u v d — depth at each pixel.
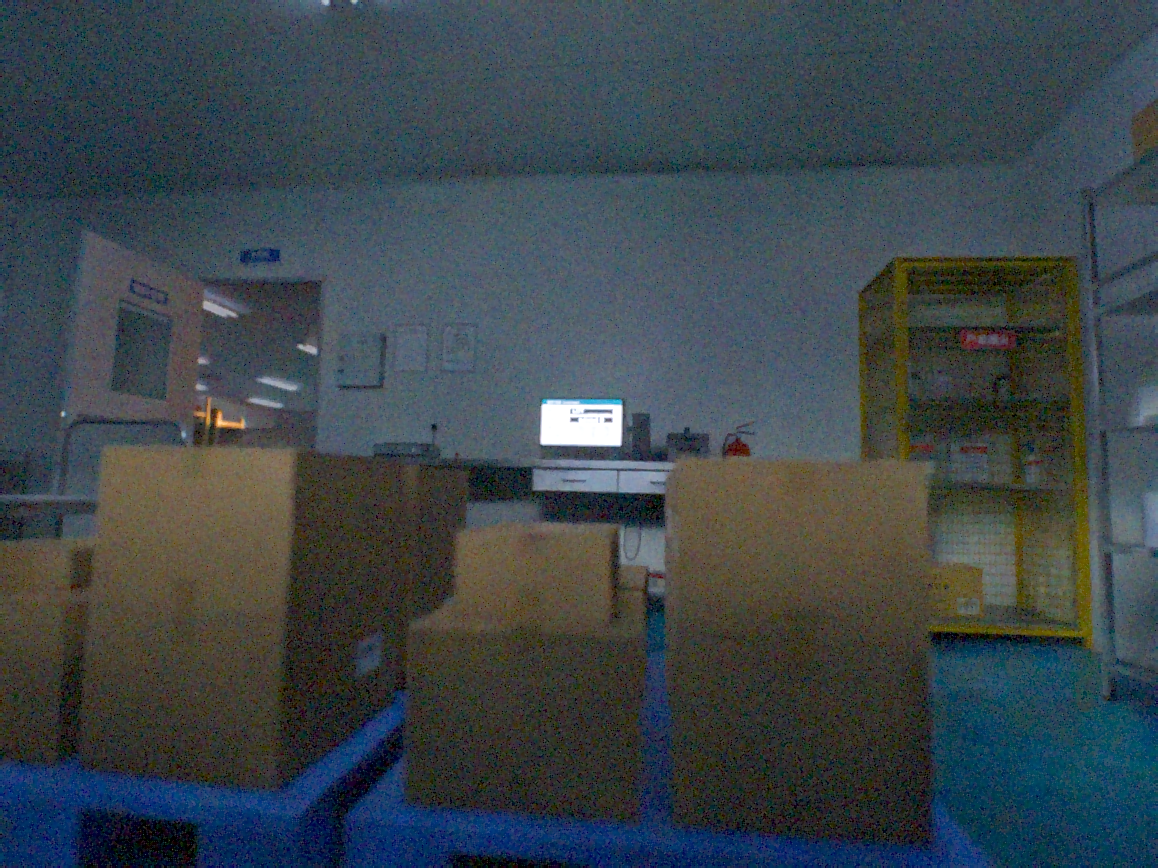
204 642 1.135
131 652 1.152
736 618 1.036
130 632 1.156
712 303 3.983
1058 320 3.274
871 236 3.908
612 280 4.070
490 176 4.187
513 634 1.074
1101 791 1.491
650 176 4.097
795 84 3.156
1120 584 2.860
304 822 1.048
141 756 1.131
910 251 3.873
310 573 1.199
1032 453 3.105
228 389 13.988
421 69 3.119
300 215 4.367
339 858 1.160
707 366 3.951
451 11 2.728
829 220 3.947
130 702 1.144
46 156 4.009
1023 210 3.684
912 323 3.252
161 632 1.148
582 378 4.035
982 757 1.692
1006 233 3.815
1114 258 2.929
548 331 4.088
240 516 1.148
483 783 1.056
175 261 4.447
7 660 1.180
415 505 1.715
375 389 4.187
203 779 1.112
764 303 3.946
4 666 1.179
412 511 1.715
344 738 1.332
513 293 4.138
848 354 3.859
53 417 4.448
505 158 3.953
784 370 3.895
